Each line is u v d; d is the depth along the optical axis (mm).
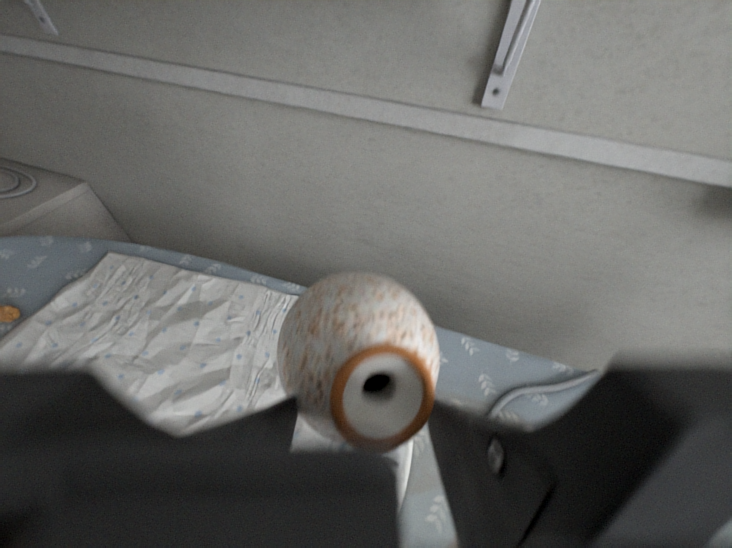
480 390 330
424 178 381
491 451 74
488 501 77
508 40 255
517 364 354
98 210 662
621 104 268
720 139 264
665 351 465
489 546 77
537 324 512
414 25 273
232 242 625
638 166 288
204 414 297
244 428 82
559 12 239
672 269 365
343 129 367
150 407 295
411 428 111
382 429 112
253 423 88
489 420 88
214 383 314
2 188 590
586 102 274
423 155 359
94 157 563
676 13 221
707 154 274
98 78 428
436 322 602
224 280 411
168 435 53
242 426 83
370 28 285
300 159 420
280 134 401
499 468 71
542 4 239
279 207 504
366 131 360
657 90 254
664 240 343
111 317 364
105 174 592
